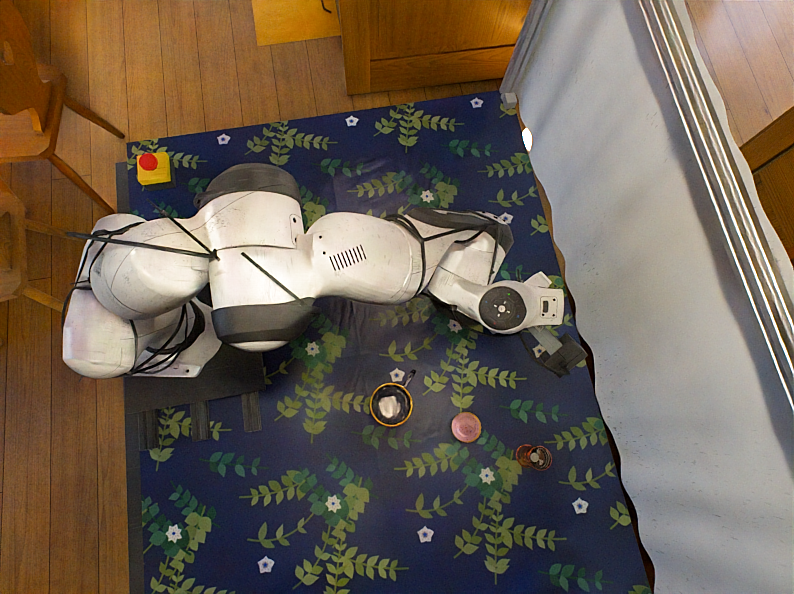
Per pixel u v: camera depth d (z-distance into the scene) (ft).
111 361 2.368
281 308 1.780
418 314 3.787
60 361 6.576
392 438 3.548
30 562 5.955
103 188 7.233
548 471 3.497
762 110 7.641
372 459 3.510
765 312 1.901
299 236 1.868
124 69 7.765
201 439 3.447
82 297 2.379
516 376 3.669
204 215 1.859
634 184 2.831
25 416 6.391
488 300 2.519
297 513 3.415
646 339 2.973
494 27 6.738
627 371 3.187
